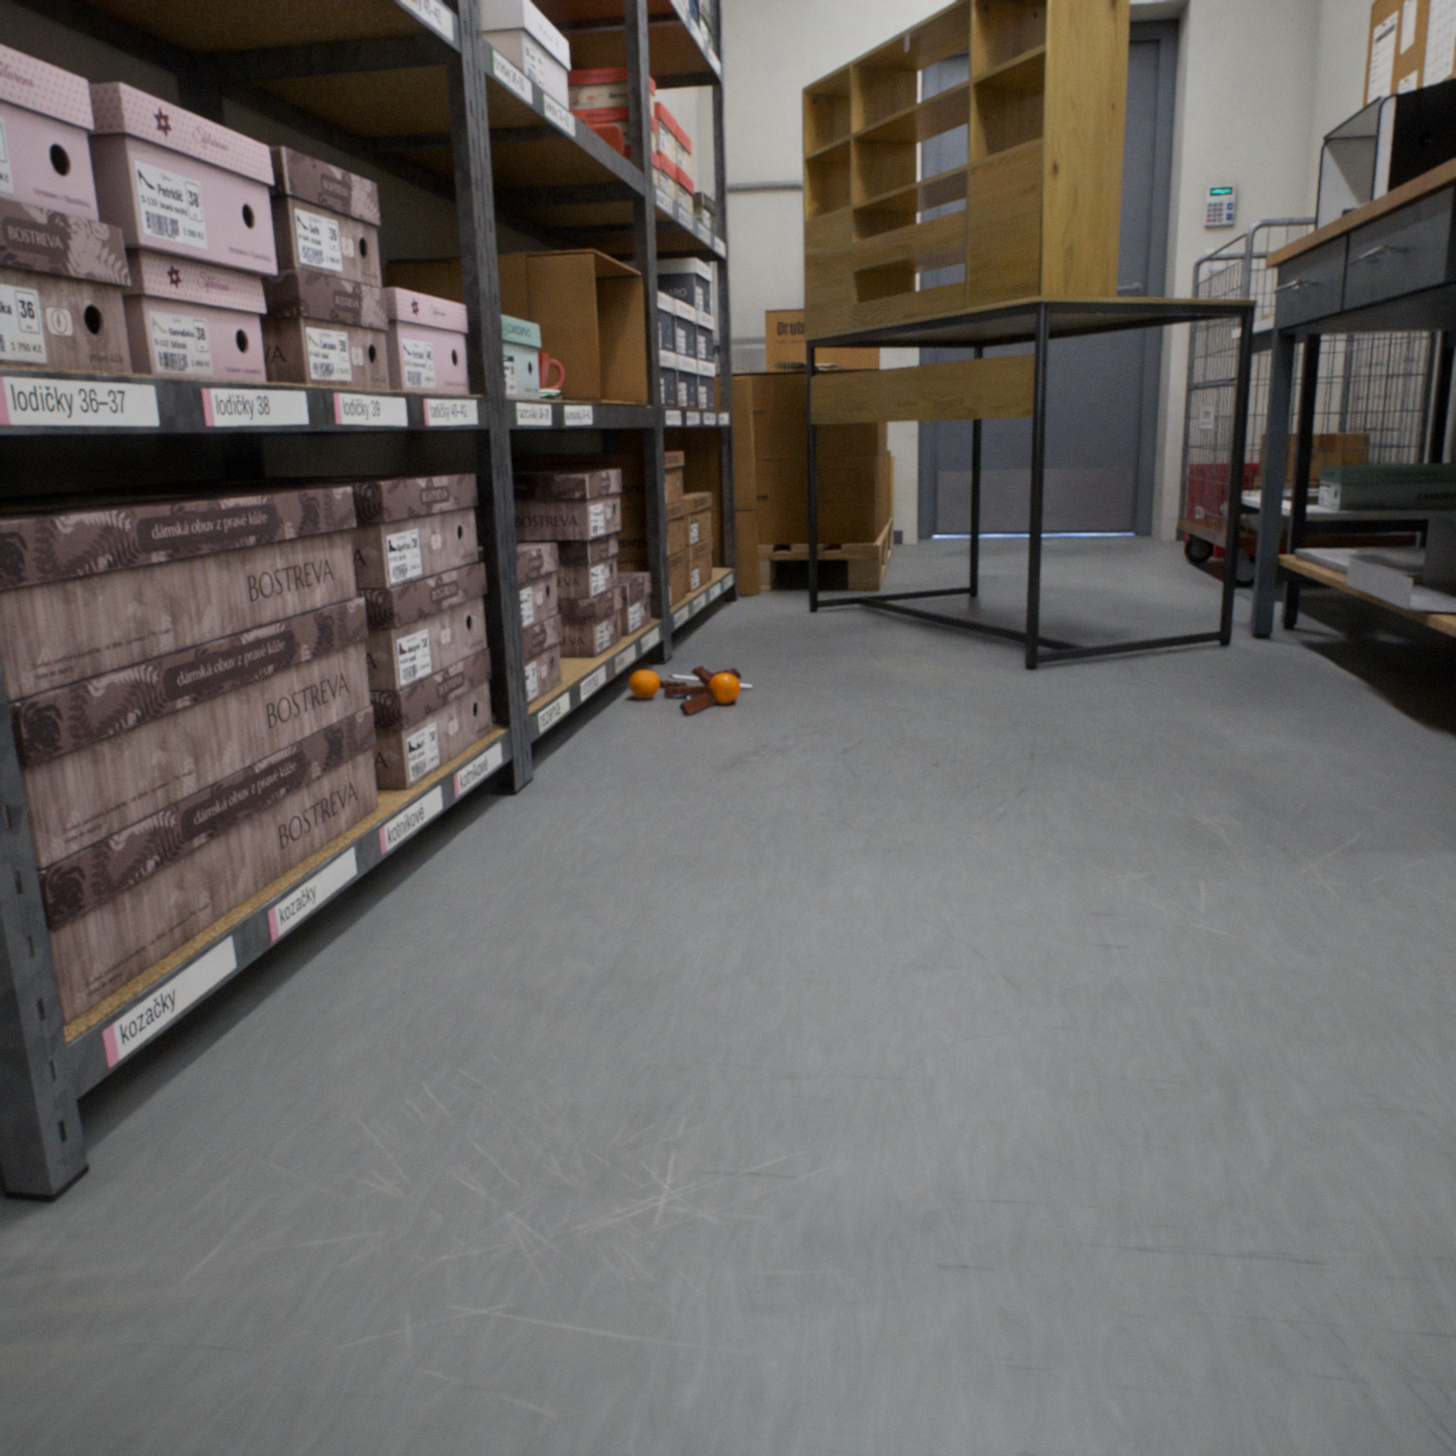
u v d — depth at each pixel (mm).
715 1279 743
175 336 1019
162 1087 984
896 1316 708
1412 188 1855
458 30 1516
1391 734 1954
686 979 1151
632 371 2509
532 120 1994
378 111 1913
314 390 1177
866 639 2960
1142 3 4672
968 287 2567
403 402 1373
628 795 1741
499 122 2001
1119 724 2067
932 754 1912
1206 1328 692
